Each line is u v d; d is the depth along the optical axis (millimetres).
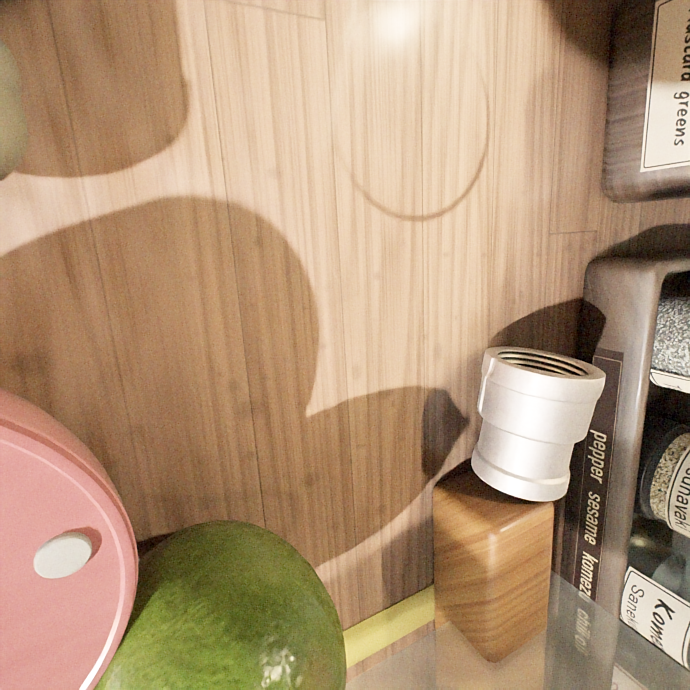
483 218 153
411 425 155
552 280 177
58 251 95
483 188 150
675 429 197
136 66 96
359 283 133
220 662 76
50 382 99
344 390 138
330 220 125
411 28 126
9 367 95
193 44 100
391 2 121
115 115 96
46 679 75
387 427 150
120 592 78
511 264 164
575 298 186
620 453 182
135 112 97
